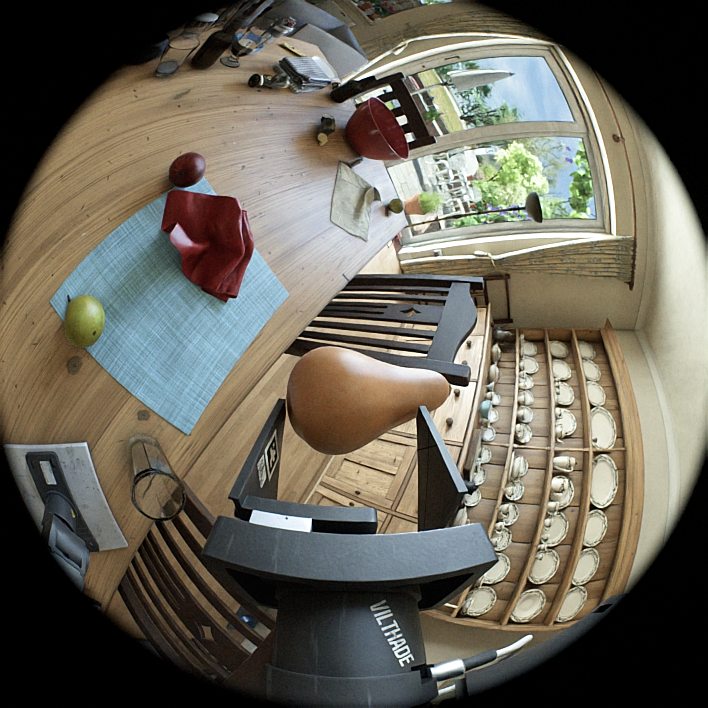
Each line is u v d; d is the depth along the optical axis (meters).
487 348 1.885
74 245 0.153
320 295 0.590
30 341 0.101
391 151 0.617
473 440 1.362
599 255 1.296
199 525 0.293
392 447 1.563
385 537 0.064
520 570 0.796
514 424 1.500
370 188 0.716
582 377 1.422
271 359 0.478
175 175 0.243
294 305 0.525
